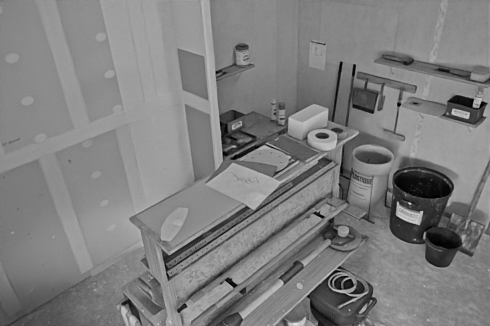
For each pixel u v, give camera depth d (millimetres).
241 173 2001
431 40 3419
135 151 3409
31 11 2494
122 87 3109
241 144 3724
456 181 3766
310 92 4617
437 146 3763
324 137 2248
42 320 3203
